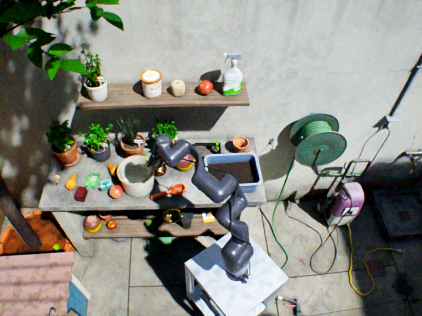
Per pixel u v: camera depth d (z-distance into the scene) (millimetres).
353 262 2698
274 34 1731
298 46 1799
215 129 2263
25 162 2344
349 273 2621
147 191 1973
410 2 1608
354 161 2467
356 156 2636
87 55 1600
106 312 2322
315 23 1691
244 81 1967
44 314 1643
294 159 2353
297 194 2999
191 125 2214
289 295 2501
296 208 3007
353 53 1855
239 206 1506
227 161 2115
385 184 3023
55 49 699
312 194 3025
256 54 1824
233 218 1477
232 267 1583
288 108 2166
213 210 2552
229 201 1513
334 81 2013
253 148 2286
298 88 2039
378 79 2020
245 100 1862
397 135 2472
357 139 2469
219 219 1464
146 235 2383
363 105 2193
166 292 2459
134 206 1955
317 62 1893
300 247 2766
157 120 2062
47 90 1868
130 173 2069
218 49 1780
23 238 2227
